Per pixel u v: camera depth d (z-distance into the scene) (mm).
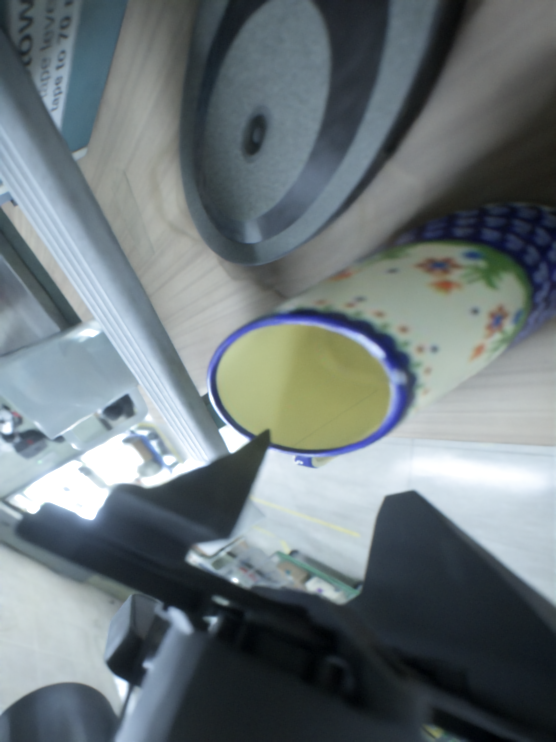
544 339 95
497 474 814
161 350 150
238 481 63
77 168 105
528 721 53
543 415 111
